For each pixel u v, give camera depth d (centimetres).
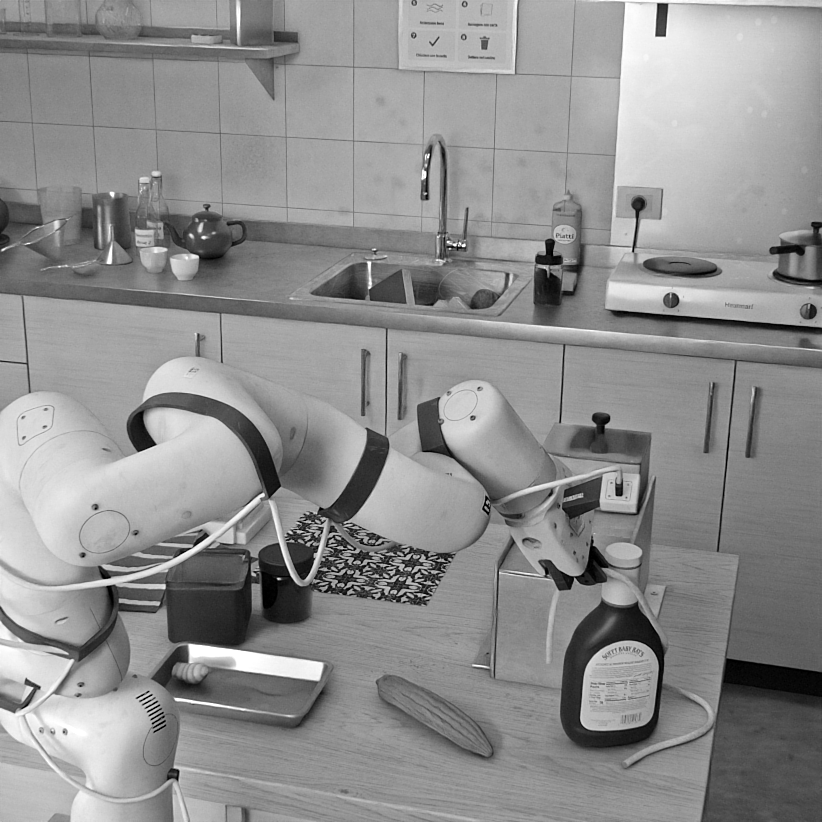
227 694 168.6
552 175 375.7
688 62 356.7
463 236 375.6
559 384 326.8
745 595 330.5
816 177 356.9
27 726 125.8
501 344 327.7
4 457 110.8
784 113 354.2
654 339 315.2
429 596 194.2
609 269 376.0
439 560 205.3
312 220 398.7
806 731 326.1
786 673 341.4
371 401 341.5
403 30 373.7
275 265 374.7
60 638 115.4
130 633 183.0
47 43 378.0
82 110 407.6
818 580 324.4
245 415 107.8
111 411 362.8
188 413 108.4
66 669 116.6
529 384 328.9
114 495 103.3
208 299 342.8
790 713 333.6
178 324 349.5
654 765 155.8
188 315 347.9
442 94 377.1
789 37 348.2
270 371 346.5
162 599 192.4
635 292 328.5
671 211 369.6
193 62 393.7
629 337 316.6
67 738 125.2
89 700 125.0
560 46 364.6
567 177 374.8
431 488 121.7
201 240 375.9
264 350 345.2
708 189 365.2
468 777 153.0
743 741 321.7
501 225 383.9
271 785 151.6
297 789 150.8
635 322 325.2
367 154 388.1
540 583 167.4
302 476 119.5
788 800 300.0
